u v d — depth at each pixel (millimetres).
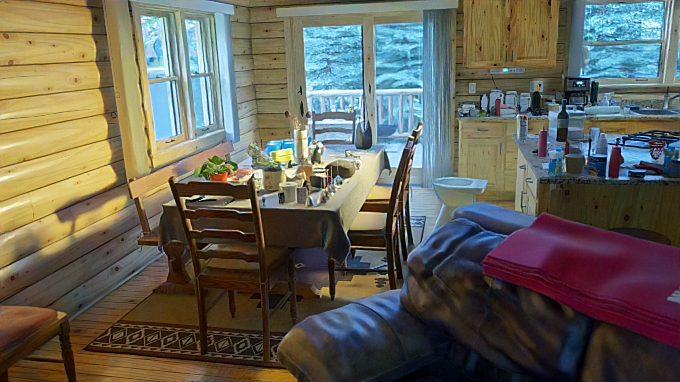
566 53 5727
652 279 1464
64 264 3411
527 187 3629
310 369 1798
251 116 6493
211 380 2780
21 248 3051
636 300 1398
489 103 5874
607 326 1429
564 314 1520
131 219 4086
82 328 3363
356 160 4087
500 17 5496
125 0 3735
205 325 2997
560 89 5857
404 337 1901
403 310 2016
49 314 2453
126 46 3761
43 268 3217
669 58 5545
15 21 2980
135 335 3242
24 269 3076
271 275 2884
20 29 3031
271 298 3664
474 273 1780
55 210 3326
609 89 5758
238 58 6044
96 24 3647
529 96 5807
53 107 3271
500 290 1682
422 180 6298
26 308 2492
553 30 5424
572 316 1498
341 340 1827
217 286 2915
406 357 1865
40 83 3167
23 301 3074
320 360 1783
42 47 3175
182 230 3237
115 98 3869
